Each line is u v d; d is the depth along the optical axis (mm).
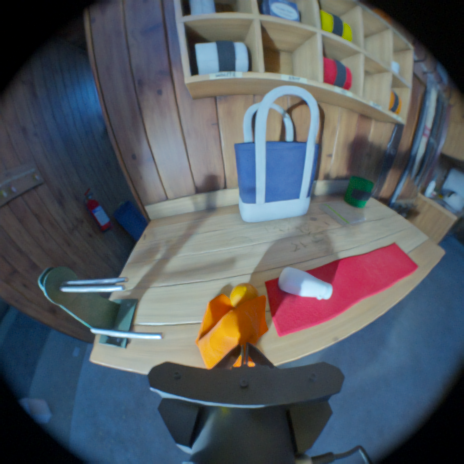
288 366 640
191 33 128
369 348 559
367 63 138
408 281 181
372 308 174
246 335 114
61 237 699
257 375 52
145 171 425
